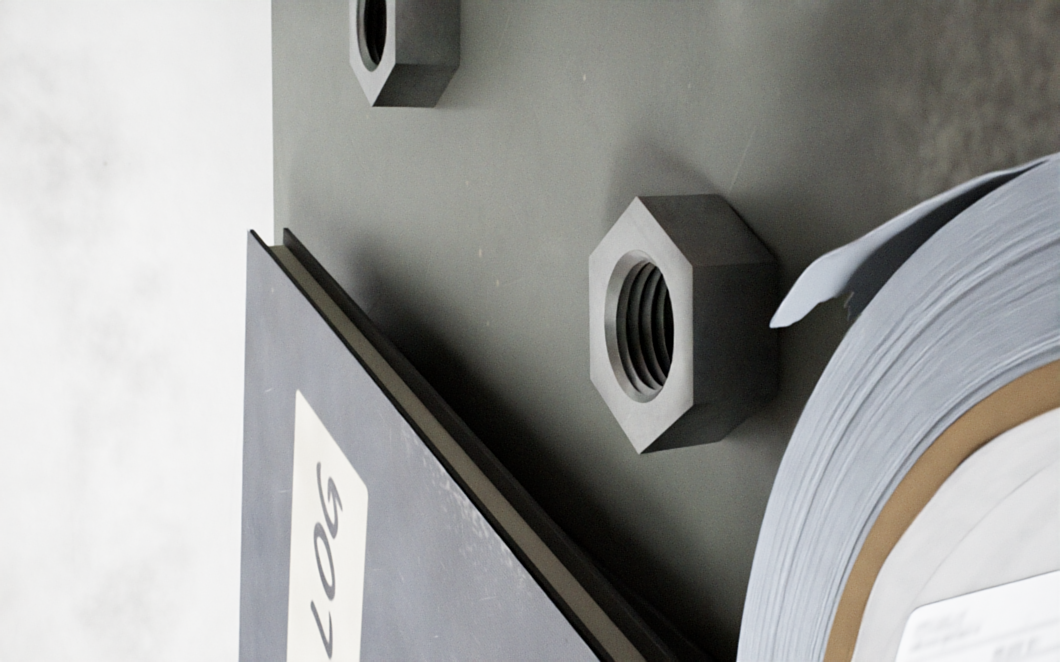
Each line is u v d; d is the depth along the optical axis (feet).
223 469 1.485
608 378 0.663
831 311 0.587
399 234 1.058
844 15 0.568
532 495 0.869
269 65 1.435
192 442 1.460
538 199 0.836
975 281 0.319
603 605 0.703
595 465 0.790
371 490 0.927
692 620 0.705
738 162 0.643
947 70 0.516
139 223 1.389
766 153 0.623
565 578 0.727
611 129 0.750
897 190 0.545
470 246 0.935
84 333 1.378
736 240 0.621
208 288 1.441
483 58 0.897
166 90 1.381
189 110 1.398
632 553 0.757
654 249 0.617
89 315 1.378
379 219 1.097
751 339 0.611
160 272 1.410
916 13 0.529
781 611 0.396
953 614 0.386
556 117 0.808
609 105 0.750
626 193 0.739
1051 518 0.384
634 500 0.752
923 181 0.531
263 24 1.424
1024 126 0.484
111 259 1.380
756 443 0.644
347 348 0.960
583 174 0.782
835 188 0.580
